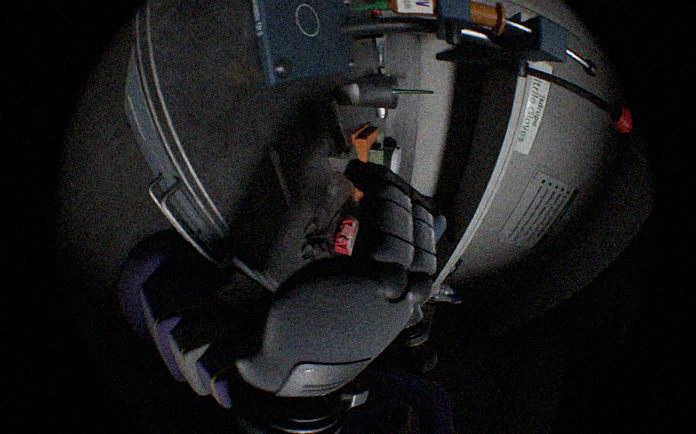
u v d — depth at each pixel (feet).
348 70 0.755
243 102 0.378
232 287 3.360
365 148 1.144
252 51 0.319
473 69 1.142
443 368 4.088
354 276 0.166
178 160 0.301
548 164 1.308
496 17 0.173
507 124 0.788
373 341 0.180
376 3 0.285
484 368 3.667
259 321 4.341
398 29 0.495
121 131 0.768
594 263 0.920
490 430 1.688
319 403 0.186
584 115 0.631
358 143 1.136
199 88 0.244
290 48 0.390
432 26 0.427
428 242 0.249
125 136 0.858
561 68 0.527
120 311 0.822
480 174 1.318
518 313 2.575
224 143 0.371
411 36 1.085
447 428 0.541
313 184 0.842
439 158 2.016
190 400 1.505
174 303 1.199
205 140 0.316
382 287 0.180
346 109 0.953
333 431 0.166
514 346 3.605
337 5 0.452
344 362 0.172
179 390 1.369
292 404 0.165
